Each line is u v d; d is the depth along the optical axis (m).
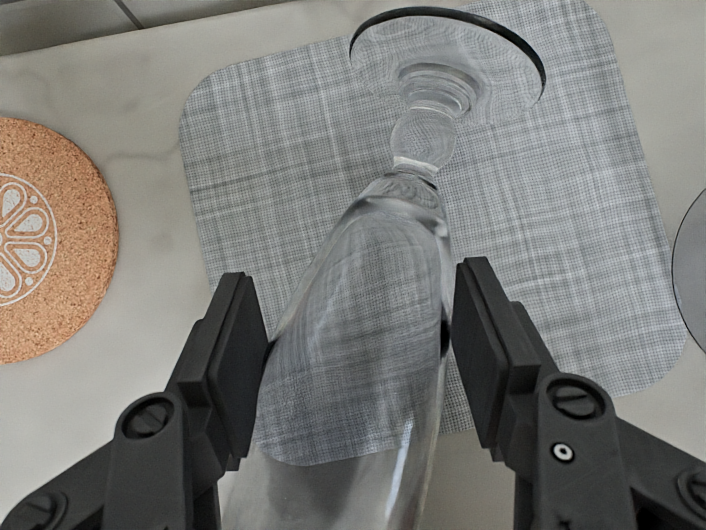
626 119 0.157
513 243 0.157
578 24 0.160
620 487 0.060
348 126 0.163
